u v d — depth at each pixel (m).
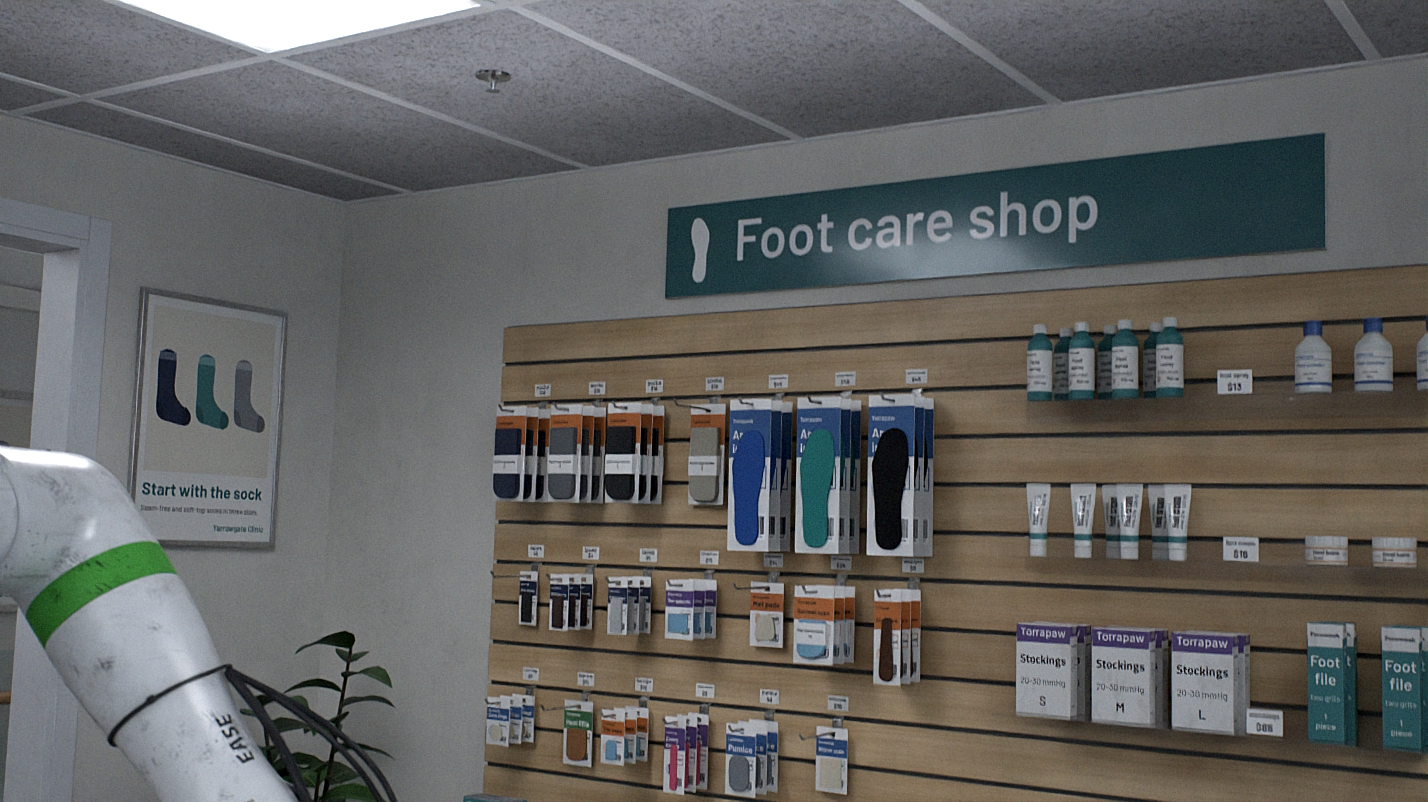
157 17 2.752
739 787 3.260
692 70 3.000
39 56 3.040
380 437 4.154
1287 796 2.765
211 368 3.910
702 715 3.443
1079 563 3.022
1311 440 2.803
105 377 3.668
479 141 3.590
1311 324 2.707
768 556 3.416
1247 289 2.894
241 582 3.985
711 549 3.503
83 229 3.616
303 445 4.170
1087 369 2.924
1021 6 2.592
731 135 3.471
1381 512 2.726
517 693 3.776
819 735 3.209
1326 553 2.639
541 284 3.891
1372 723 2.700
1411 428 2.725
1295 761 2.777
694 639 3.505
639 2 2.630
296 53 2.956
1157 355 2.852
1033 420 3.104
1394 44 2.722
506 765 3.791
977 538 3.146
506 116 3.372
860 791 3.236
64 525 1.274
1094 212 3.083
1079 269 3.103
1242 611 2.841
